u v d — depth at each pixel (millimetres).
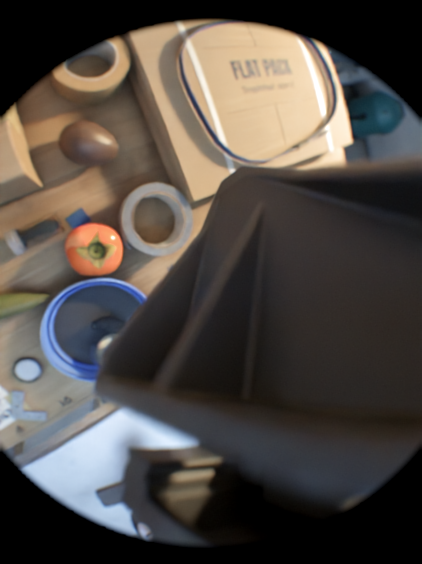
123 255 382
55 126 293
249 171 70
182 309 59
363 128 1600
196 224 428
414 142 1590
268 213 54
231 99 346
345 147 1817
